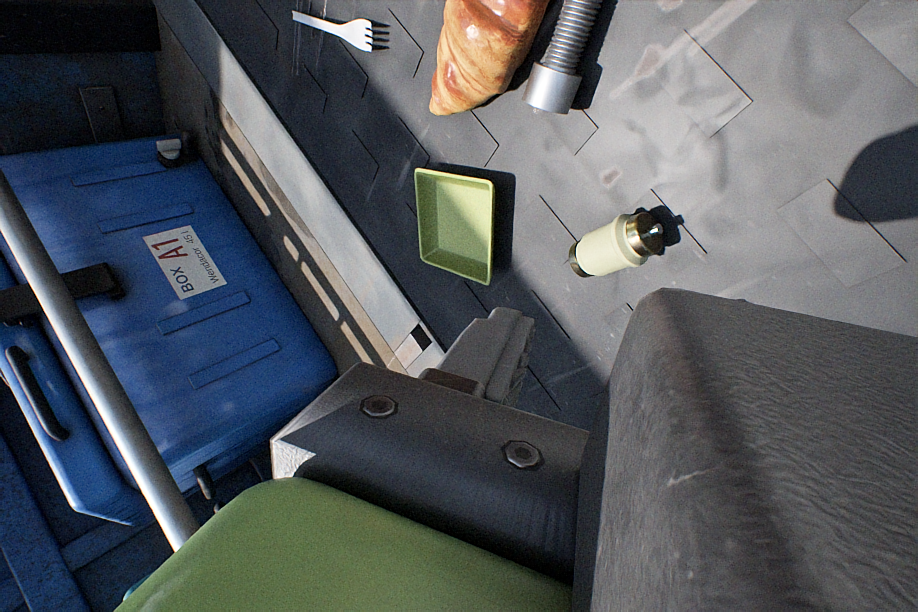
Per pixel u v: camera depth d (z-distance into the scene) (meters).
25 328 0.560
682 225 0.244
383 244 0.475
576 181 0.280
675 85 0.219
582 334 0.327
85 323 0.535
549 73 0.233
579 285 0.311
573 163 0.276
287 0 0.420
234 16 0.507
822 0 0.172
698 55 0.207
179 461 0.585
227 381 0.634
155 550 0.935
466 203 0.350
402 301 0.494
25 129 0.730
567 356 0.347
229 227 0.751
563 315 0.333
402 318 0.510
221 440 0.629
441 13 0.302
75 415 0.542
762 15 0.186
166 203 0.722
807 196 0.199
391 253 0.471
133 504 0.634
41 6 0.584
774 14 0.184
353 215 0.495
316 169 0.519
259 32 0.482
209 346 0.646
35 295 0.559
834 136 0.186
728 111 0.207
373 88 0.384
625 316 0.293
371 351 0.608
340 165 0.473
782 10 0.181
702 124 0.217
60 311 0.520
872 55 0.169
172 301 0.653
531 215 0.315
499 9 0.235
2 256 0.600
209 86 0.640
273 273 0.747
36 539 0.848
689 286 0.255
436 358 0.491
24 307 0.548
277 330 0.702
